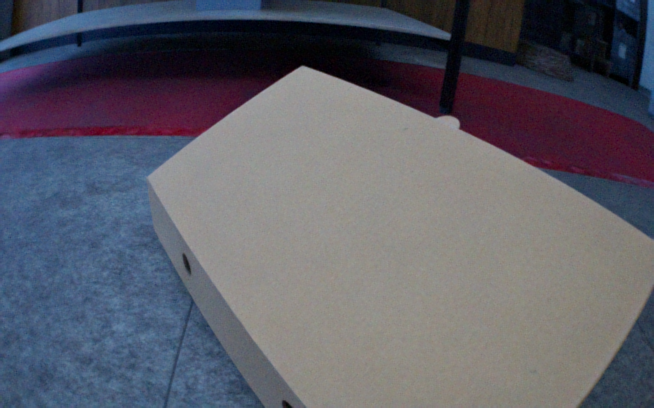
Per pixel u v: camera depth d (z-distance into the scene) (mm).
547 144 1044
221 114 941
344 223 339
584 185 842
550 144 1050
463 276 275
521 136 1062
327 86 484
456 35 1001
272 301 312
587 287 234
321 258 324
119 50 1773
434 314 265
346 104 446
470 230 296
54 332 356
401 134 386
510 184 309
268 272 331
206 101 1023
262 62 1486
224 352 383
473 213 304
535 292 248
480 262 277
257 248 351
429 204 324
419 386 237
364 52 1920
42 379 301
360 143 396
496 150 336
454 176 333
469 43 2341
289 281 319
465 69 1917
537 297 245
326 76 501
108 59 1554
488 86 1608
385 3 2046
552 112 1426
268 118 477
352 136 406
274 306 308
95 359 343
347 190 361
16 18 1963
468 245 289
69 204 567
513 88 1690
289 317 298
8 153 712
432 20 2264
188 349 378
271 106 493
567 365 209
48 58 1779
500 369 225
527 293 250
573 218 269
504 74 2038
